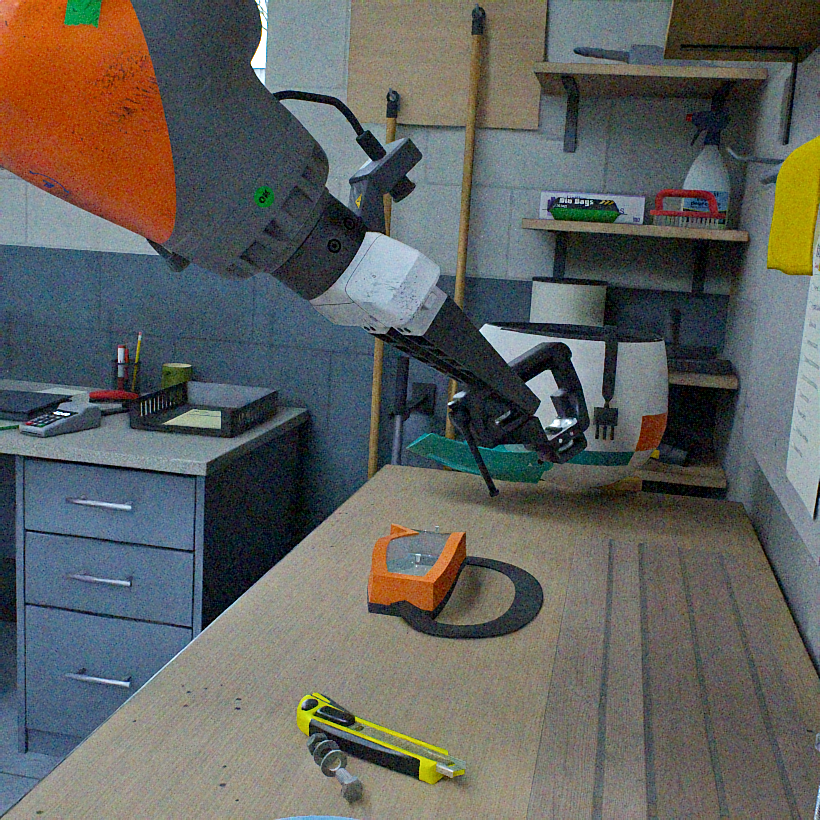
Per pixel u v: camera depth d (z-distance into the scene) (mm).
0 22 476
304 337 2720
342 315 632
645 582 1308
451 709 934
